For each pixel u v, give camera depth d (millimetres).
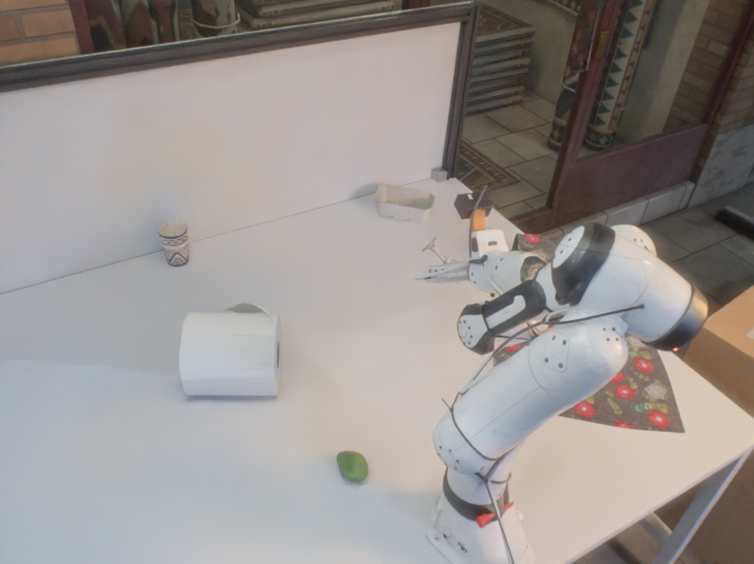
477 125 3962
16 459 1375
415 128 2166
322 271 1902
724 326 1771
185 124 1747
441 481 1388
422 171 2297
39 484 1333
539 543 1293
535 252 1837
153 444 1421
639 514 1354
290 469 1391
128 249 1880
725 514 1941
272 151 1935
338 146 2048
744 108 3374
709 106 3322
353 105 1986
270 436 1453
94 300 1758
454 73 2109
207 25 2308
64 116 1577
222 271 1878
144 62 1568
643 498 1383
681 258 3305
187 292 1802
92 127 1626
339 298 1816
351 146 2074
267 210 2052
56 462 1374
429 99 2124
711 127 3390
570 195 3071
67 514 1287
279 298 1803
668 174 3435
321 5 3392
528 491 1381
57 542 1243
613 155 3068
